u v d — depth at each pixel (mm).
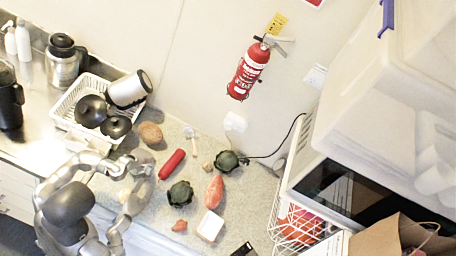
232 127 1721
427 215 1089
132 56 1644
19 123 1530
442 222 1088
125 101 1636
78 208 1027
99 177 1527
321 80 1390
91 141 1565
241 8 1295
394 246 979
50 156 1512
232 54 1452
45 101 1656
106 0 1466
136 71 1623
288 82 1462
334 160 1052
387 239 1025
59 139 1571
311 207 1265
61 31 1678
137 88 1602
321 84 1401
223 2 1301
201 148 1805
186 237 1508
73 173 1275
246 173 1814
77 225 1152
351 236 1229
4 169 1573
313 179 1141
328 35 1263
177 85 1684
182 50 1522
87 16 1561
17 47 1677
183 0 1346
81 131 1563
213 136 1871
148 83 1656
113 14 1506
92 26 1593
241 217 1656
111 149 1626
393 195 1074
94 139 1549
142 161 1364
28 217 1946
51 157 1511
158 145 1725
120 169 1277
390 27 817
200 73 1582
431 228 1126
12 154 1462
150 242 1549
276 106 1577
